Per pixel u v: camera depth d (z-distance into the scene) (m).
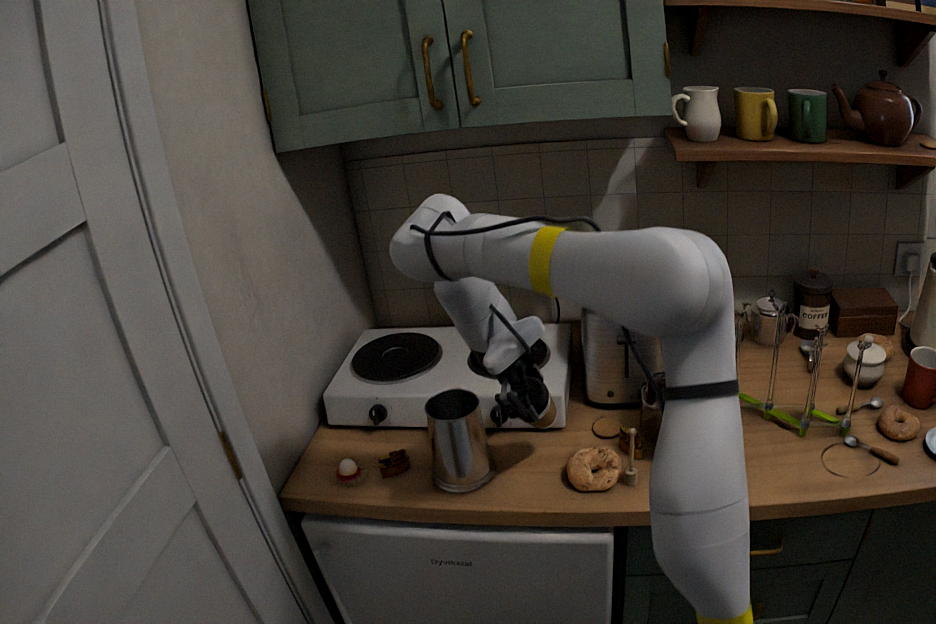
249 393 1.012
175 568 0.796
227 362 0.953
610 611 1.057
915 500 0.833
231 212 0.969
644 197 1.316
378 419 1.177
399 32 0.963
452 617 1.134
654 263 0.494
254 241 1.040
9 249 0.531
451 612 1.126
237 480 0.961
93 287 0.682
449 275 0.716
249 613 0.968
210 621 0.856
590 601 1.042
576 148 1.295
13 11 0.499
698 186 1.256
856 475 0.889
